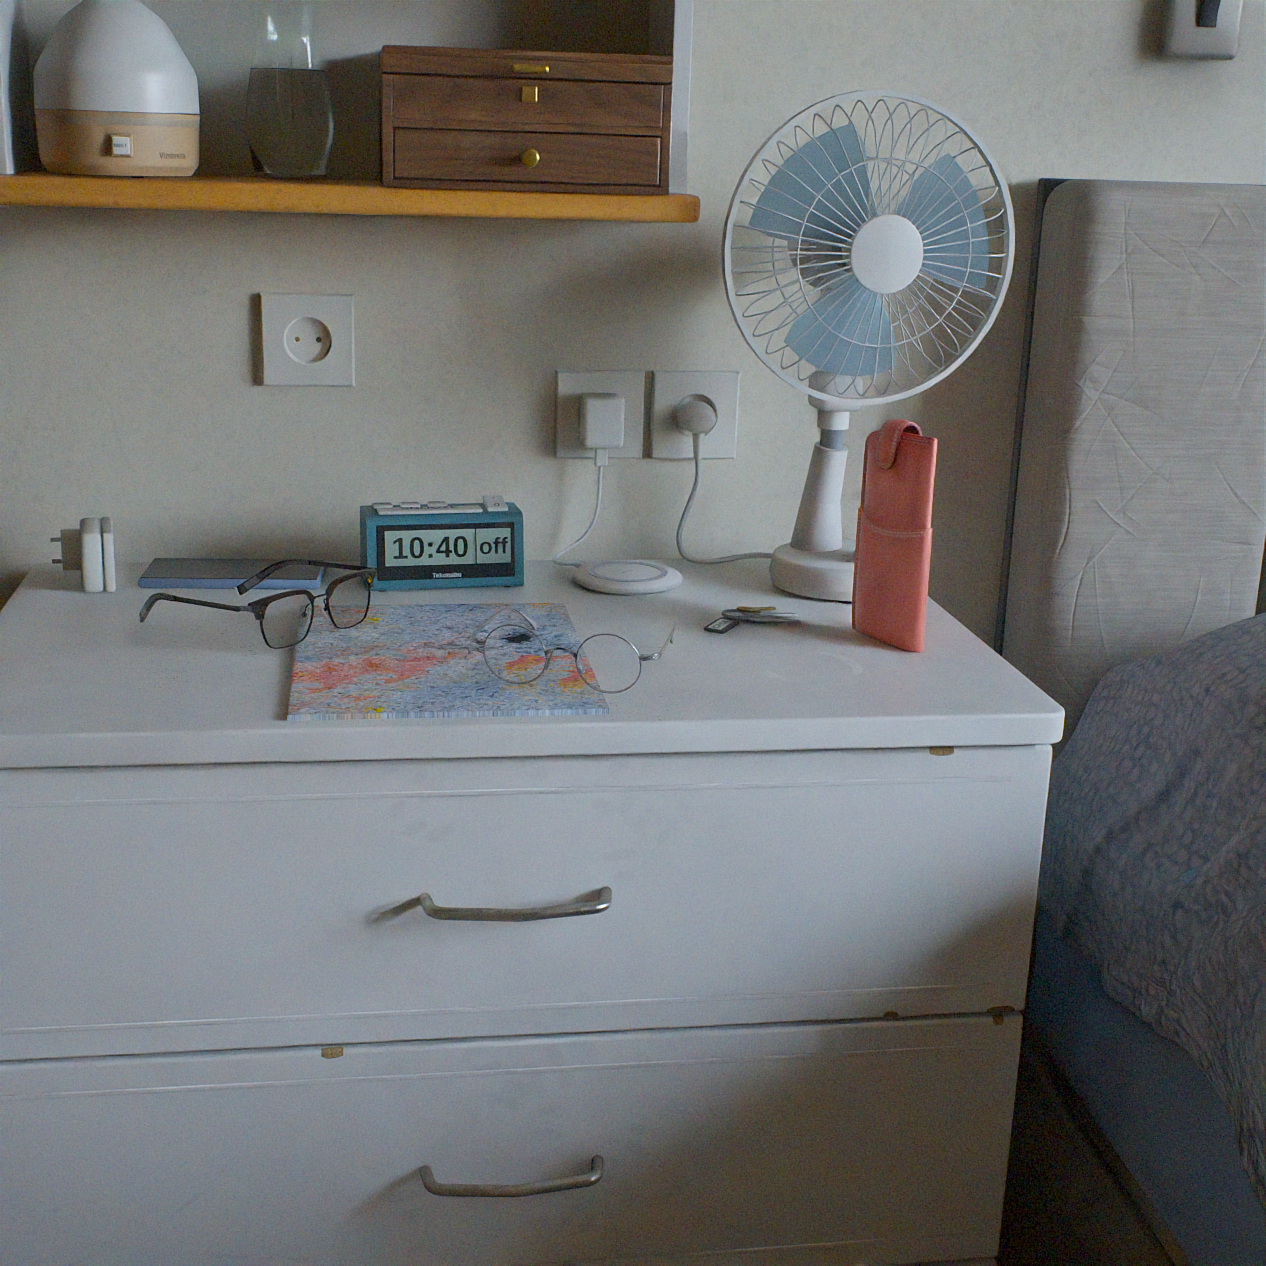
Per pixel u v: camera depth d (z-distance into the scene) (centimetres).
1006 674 130.1
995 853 125.2
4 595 155.1
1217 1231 120.8
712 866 121.9
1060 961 151.7
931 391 163.2
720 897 122.7
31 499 153.1
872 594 137.0
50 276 148.1
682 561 161.2
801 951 125.0
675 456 160.2
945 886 125.3
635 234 154.8
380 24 145.6
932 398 163.4
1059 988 152.1
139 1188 122.1
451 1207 126.5
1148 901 131.4
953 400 163.8
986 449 165.7
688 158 153.6
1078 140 158.6
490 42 147.4
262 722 114.3
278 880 117.1
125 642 130.6
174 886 116.1
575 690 121.6
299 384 153.0
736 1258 131.6
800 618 143.4
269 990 119.3
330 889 117.9
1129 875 134.5
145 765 113.9
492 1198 126.8
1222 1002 118.1
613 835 120.1
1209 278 151.8
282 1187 123.8
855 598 139.8
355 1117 123.2
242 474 155.4
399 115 133.4
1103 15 155.7
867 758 121.4
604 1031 125.3
